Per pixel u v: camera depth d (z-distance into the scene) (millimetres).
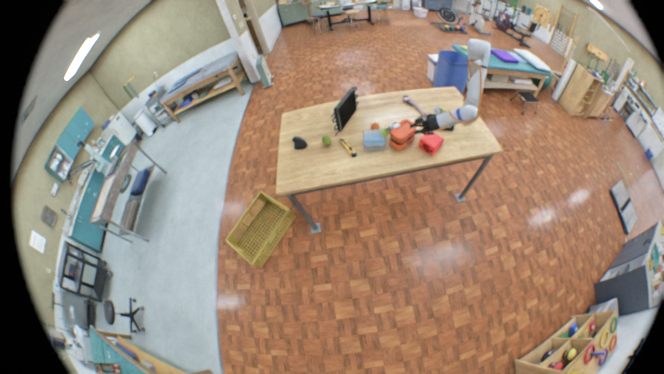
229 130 2752
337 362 1160
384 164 1135
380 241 1656
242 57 2962
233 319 1382
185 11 1955
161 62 2555
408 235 1649
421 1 5575
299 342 1269
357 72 3113
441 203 1756
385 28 4425
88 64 1215
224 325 1347
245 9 5117
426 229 1653
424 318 1270
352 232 1728
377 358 1149
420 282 1429
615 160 1502
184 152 2703
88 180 1711
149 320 1291
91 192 1784
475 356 999
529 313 1051
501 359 909
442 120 867
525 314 1061
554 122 2130
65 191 1215
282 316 1395
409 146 1183
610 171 1448
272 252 1705
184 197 2188
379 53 3479
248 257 1619
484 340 1055
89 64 1270
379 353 1170
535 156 1862
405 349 1159
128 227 1654
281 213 1905
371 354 1173
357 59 3402
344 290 1476
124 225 1636
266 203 1984
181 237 1874
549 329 884
